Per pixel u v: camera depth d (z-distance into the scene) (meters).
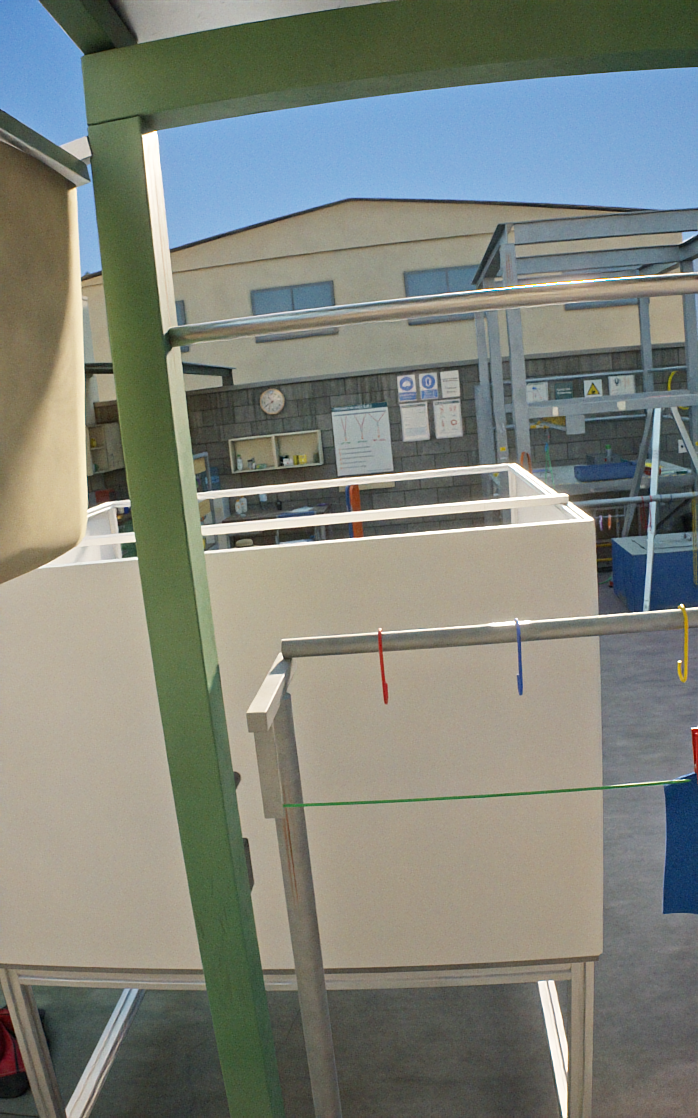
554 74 1.072
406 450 10.119
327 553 1.547
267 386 10.166
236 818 1.319
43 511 1.014
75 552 2.545
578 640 1.527
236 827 1.314
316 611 1.569
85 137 1.091
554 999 2.303
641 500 6.245
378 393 10.031
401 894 1.660
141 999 2.554
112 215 1.112
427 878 1.648
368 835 1.643
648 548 6.666
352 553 1.542
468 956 1.672
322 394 10.109
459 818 1.616
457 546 1.519
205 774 1.250
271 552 1.557
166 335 1.150
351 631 1.569
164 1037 2.615
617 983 2.634
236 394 10.227
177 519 1.181
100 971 1.783
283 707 1.096
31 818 1.720
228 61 1.056
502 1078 2.299
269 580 1.568
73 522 1.113
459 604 1.538
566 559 1.502
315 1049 1.190
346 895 1.674
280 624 1.581
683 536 7.218
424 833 1.630
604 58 1.019
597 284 1.084
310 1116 2.237
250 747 1.634
